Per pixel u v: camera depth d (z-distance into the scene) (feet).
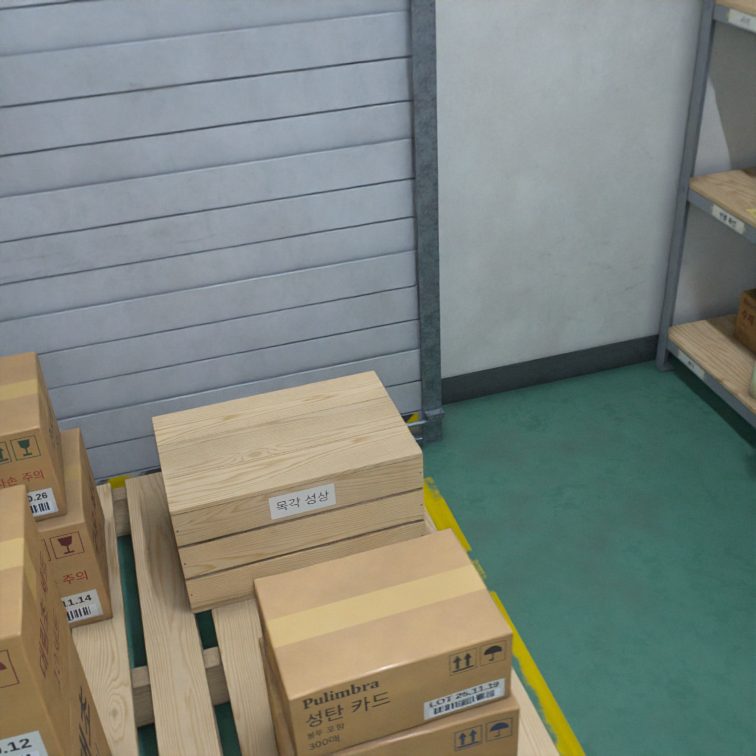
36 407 5.076
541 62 6.818
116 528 6.801
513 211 7.400
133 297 6.410
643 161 7.510
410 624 4.037
